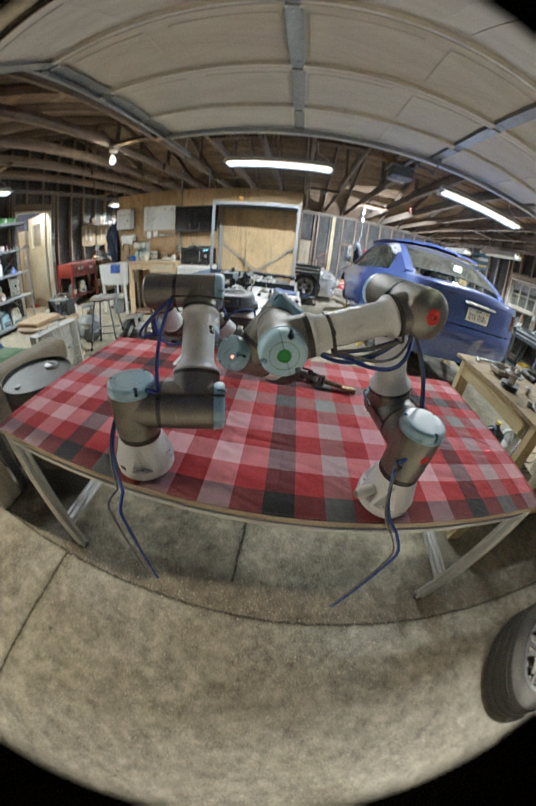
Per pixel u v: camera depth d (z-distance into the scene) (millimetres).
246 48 593
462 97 502
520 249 3124
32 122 1000
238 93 1056
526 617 307
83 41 311
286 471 536
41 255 3953
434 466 545
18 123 1360
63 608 582
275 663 545
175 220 3619
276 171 3408
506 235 2819
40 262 4044
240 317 1129
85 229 4627
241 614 728
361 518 428
